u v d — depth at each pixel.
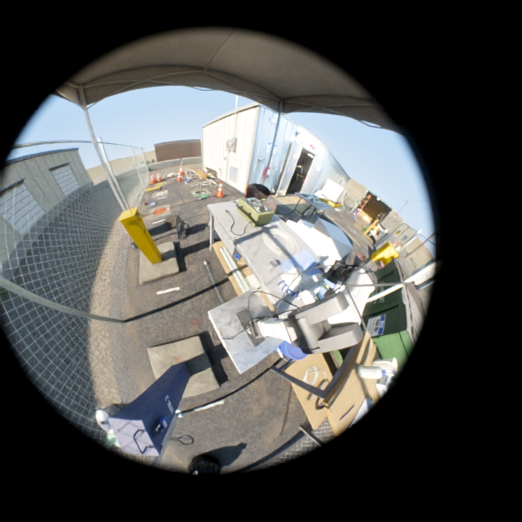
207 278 1.332
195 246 1.668
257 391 0.495
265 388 0.503
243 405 0.407
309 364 0.488
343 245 0.576
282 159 2.246
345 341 0.059
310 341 0.108
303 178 3.407
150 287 1.219
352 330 0.057
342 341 0.063
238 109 1.397
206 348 0.823
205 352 0.761
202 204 2.557
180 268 1.416
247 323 0.426
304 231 1.051
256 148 1.875
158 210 2.420
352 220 3.215
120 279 1.140
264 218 0.758
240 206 0.824
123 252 1.567
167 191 3.280
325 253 0.730
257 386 0.532
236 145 2.250
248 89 0.433
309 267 0.572
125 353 0.638
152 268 1.322
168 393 0.261
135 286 1.207
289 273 0.531
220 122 2.252
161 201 2.757
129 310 0.999
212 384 0.548
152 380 0.546
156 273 1.278
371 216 3.499
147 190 3.382
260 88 0.410
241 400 0.448
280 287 0.499
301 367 0.492
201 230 1.911
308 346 0.107
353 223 2.958
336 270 0.252
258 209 0.741
